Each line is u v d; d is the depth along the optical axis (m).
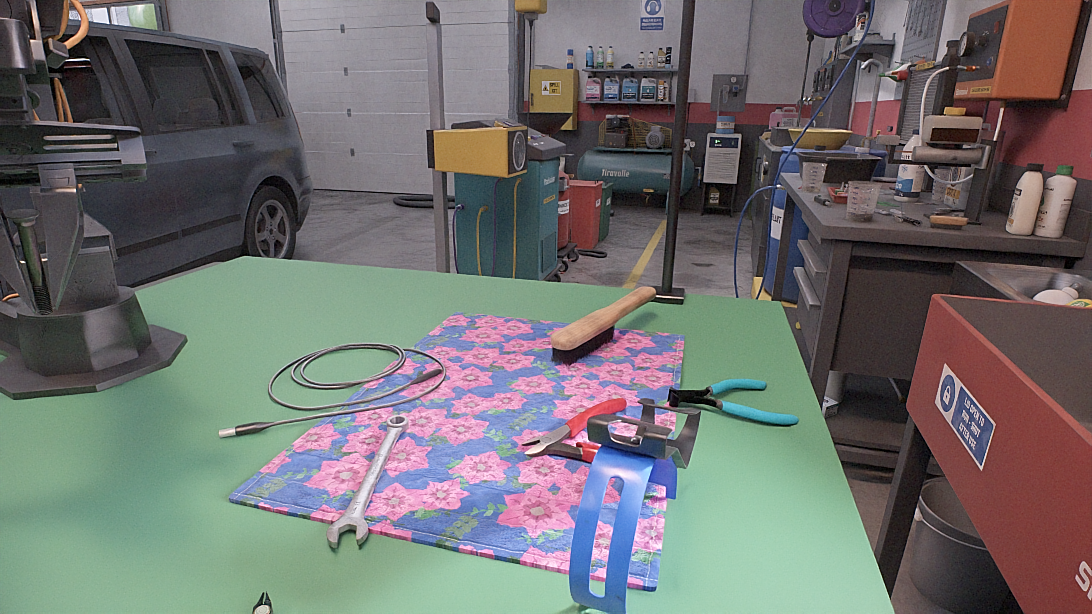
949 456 0.861
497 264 3.764
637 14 6.998
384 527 0.446
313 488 0.491
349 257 4.983
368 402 0.635
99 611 0.369
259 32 8.525
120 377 0.676
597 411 0.596
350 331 0.846
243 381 0.689
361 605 0.380
